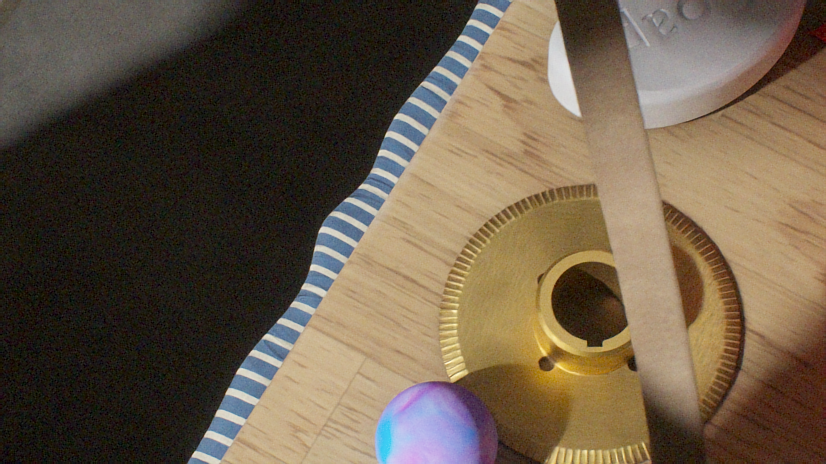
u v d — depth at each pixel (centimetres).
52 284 149.2
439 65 65.6
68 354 146.5
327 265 62.2
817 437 47.8
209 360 145.7
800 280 49.8
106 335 147.0
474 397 46.1
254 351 61.4
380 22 158.4
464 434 44.9
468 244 50.5
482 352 49.0
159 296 148.3
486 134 52.2
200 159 153.5
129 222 151.3
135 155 154.0
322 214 150.7
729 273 50.0
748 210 50.8
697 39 50.4
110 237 150.8
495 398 48.4
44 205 152.4
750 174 51.2
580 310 49.7
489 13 66.3
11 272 149.9
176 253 149.9
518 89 52.8
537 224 50.5
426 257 50.7
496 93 52.8
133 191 152.5
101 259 150.0
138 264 149.6
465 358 49.0
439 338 49.6
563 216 50.6
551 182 51.4
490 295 49.7
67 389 145.2
